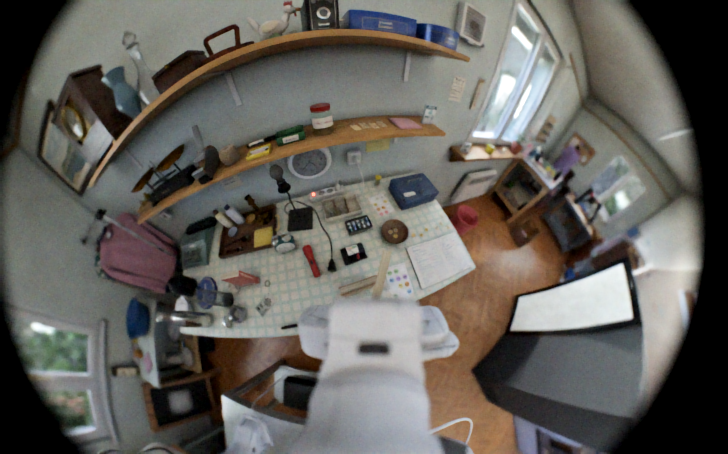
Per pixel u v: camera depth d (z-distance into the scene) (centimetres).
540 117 61.7
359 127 53.2
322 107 41.5
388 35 20.7
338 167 83.2
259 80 35.1
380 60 38.8
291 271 65.7
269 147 46.3
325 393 5.4
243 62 25.5
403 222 77.7
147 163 32.7
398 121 55.2
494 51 26.9
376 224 77.8
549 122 61.4
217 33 12.1
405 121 55.8
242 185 71.7
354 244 72.3
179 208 63.0
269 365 85.9
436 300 114.7
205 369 69.0
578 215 69.9
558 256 105.2
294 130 51.4
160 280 55.5
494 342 78.4
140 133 21.8
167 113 25.3
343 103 53.0
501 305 97.8
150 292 54.5
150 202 37.7
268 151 45.2
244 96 37.7
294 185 84.9
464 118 67.5
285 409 60.9
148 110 13.0
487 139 87.3
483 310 100.2
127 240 34.5
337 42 28.1
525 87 40.2
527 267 112.5
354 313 8.6
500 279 113.6
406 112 61.7
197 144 35.6
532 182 196.6
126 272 29.6
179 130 33.6
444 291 118.2
